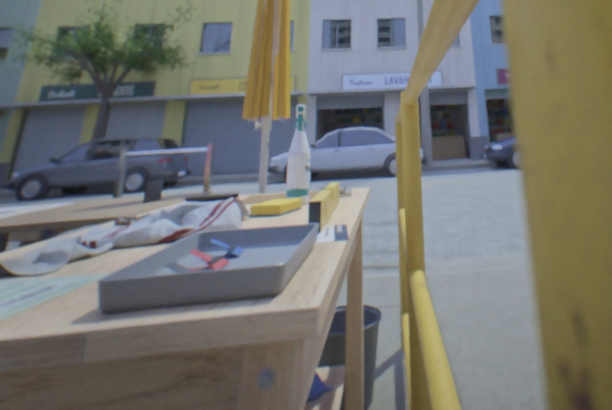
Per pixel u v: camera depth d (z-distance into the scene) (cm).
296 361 40.8
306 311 39.3
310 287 44.9
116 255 65.6
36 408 38.6
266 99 195.1
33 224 110.7
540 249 11.6
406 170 111.3
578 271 10.6
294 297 42.2
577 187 11.0
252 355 39.9
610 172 10.8
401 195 207.1
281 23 211.4
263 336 38.5
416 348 98.6
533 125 12.3
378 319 162.7
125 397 39.4
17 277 56.8
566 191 11.2
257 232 64.0
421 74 67.5
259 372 39.6
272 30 208.2
